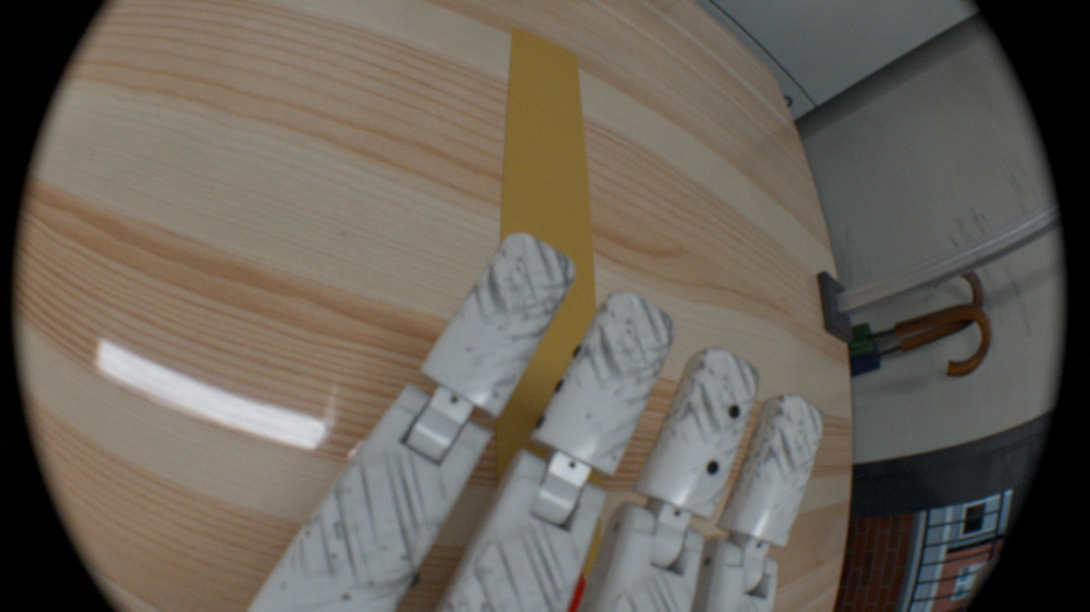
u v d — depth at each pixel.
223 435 0.102
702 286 0.240
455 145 0.180
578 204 0.205
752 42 0.606
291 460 0.112
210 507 0.091
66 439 0.061
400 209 0.158
